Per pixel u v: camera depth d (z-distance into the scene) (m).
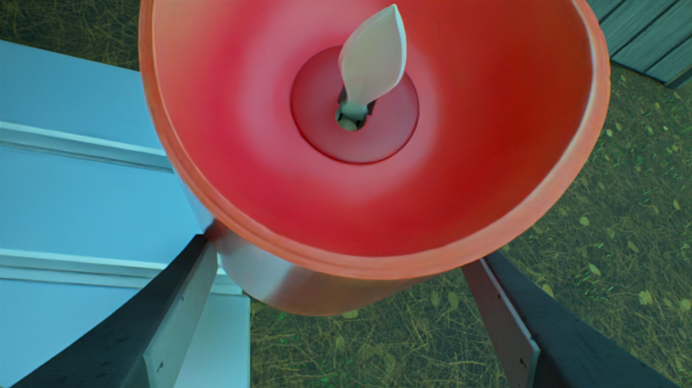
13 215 0.179
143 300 0.090
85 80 0.219
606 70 0.081
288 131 0.098
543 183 0.077
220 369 0.184
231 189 0.081
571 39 0.085
